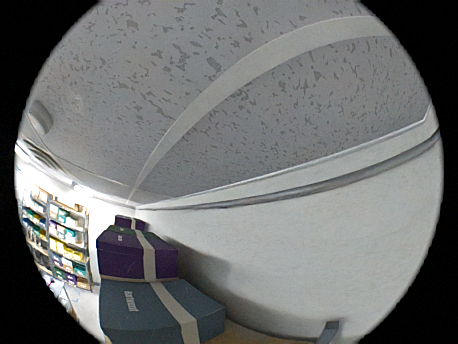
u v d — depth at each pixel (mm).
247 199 337
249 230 342
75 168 320
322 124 150
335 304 87
